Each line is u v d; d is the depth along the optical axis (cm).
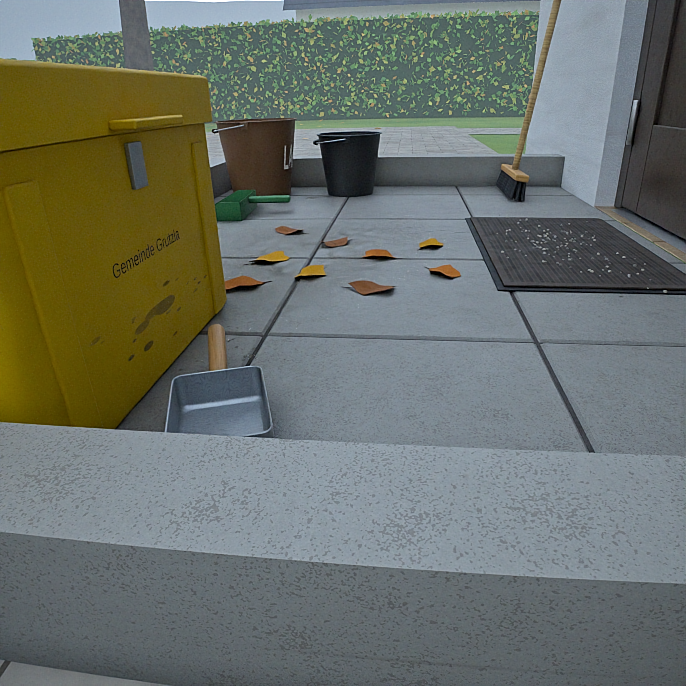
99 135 48.1
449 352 69.8
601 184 155.0
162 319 65.0
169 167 65.5
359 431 53.9
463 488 29.9
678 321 77.1
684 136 115.7
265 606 27.4
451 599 25.5
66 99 43.0
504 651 26.8
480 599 25.3
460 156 193.0
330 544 26.4
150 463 32.7
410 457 32.6
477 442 51.6
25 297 40.8
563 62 190.5
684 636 24.9
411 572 24.9
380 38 869.9
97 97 47.5
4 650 33.0
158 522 28.0
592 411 55.9
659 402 57.0
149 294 61.5
